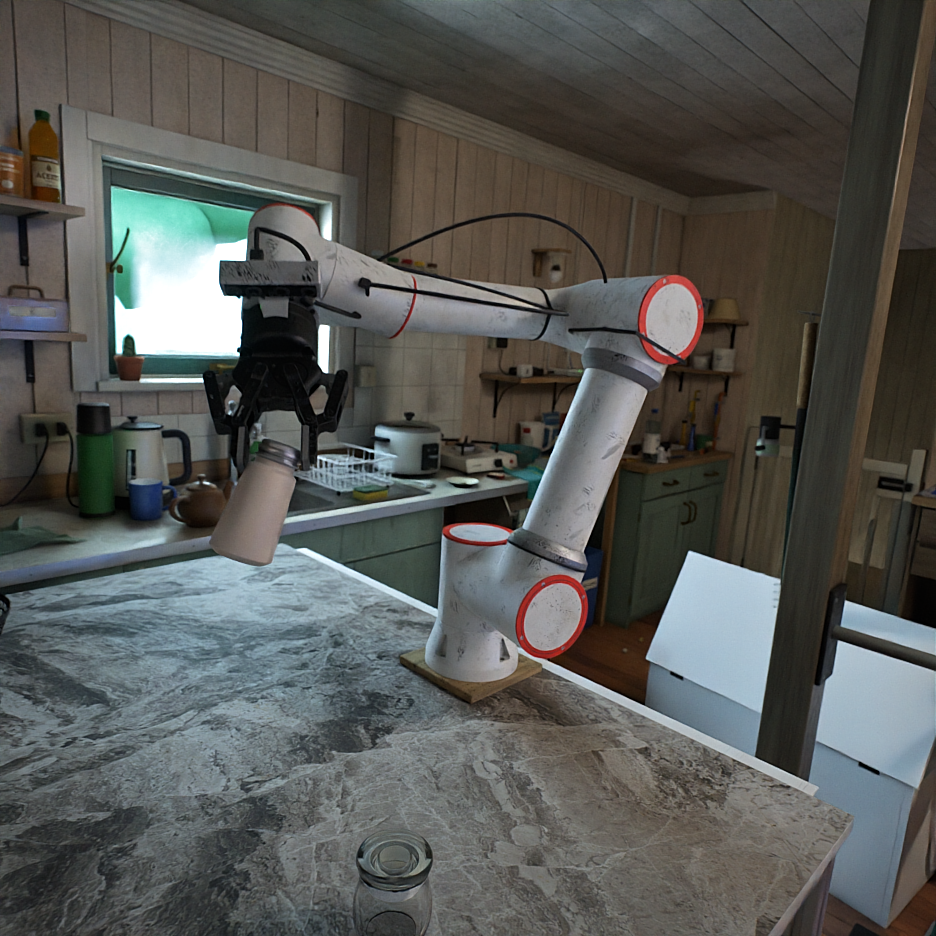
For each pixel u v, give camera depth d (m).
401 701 1.014
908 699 1.764
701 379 4.124
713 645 2.157
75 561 1.482
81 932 0.605
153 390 2.062
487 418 3.177
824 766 1.870
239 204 2.271
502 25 1.938
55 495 1.938
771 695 1.614
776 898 0.690
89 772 0.816
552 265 3.318
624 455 3.684
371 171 2.505
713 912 0.668
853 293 1.421
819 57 2.021
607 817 0.793
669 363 0.943
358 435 2.657
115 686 1.007
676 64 2.133
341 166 2.415
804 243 4.120
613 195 3.567
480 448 2.859
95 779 0.804
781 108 2.462
